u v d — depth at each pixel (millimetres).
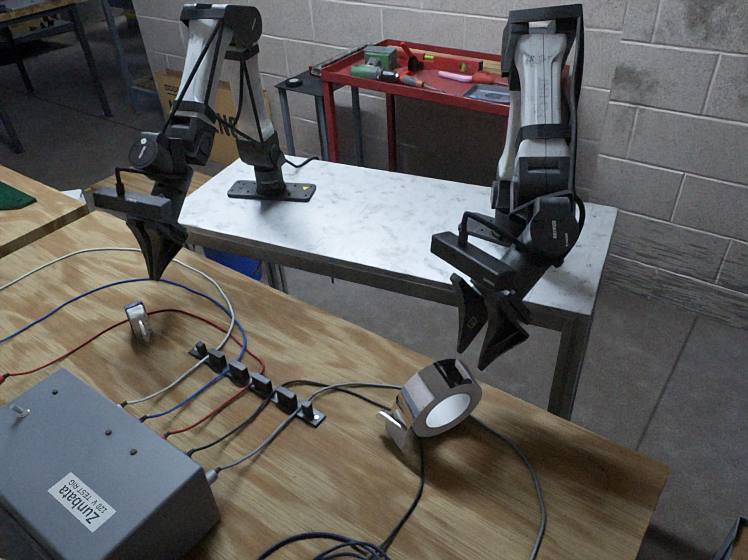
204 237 1296
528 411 869
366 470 806
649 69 1967
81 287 1180
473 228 1194
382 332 2359
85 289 1174
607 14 2048
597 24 2083
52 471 702
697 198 2092
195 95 1046
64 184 3566
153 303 1125
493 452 817
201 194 1399
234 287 1150
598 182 2281
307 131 3234
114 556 625
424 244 1178
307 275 2691
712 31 1808
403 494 774
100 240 1316
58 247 1304
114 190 961
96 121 4348
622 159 2182
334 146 2484
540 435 834
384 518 749
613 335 2267
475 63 2230
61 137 4148
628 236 2324
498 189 1071
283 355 993
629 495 753
